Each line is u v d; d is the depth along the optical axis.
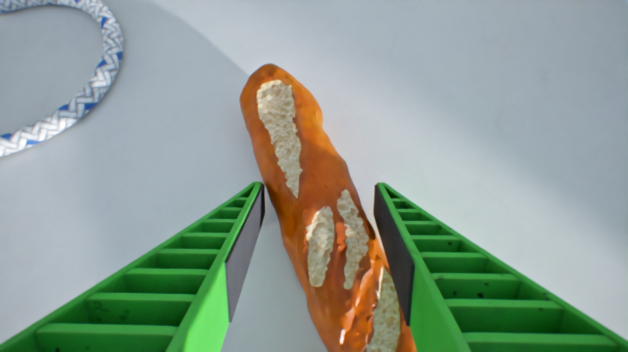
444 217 0.185
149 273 0.102
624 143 0.191
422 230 0.133
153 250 0.114
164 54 0.234
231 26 0.238
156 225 0.194
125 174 0.206
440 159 0.195
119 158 0.210
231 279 0.114
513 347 0.077
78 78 0.232
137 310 0.091
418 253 0.111
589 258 0.173
